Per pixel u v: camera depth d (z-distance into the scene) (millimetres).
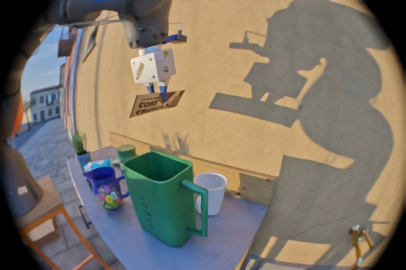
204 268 227
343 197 285
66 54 2914
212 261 247
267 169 427
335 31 192
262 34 328
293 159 376
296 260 406
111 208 355
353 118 241
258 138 423
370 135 208
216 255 264
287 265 411
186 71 498
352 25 144
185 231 295
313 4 191
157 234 286
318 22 213
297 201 387
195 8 402
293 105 345
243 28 350
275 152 403
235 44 382
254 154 440
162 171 355
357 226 233
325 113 295
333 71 246
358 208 242
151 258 238
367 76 175
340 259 266
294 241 406
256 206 432
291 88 336
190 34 449
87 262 527
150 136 685
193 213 315
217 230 346
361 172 239
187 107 531
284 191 408
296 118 349
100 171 392
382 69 129
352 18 132
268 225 460
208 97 478
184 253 268
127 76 706
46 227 587
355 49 172
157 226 270
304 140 348
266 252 488
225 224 367
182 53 487
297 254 402
